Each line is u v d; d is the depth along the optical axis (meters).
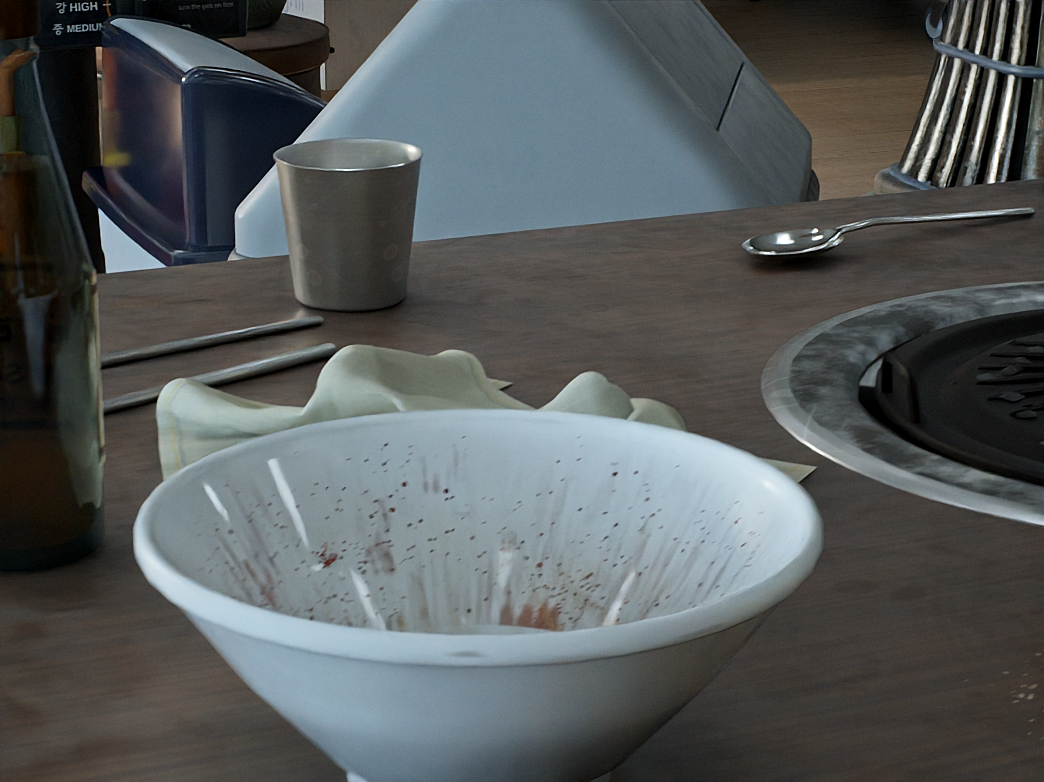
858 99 5.605
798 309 1.307
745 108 1.887
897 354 1.151
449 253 1.411
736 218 1.488
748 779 0.803
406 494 0.867
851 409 1.145
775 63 6.006
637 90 1.715
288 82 2.416
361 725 0.732
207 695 0.861
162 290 1.338
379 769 0.756
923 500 1.042
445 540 0.865
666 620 0.706
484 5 1.710
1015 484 1.052
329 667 0.711
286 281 1.355
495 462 0.873
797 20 6.569
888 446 1.095
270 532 0.837
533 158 1.735
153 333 1.263
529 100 1.724
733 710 0.851
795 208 1.511
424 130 1.740
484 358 1.225
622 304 1.315
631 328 1.274
